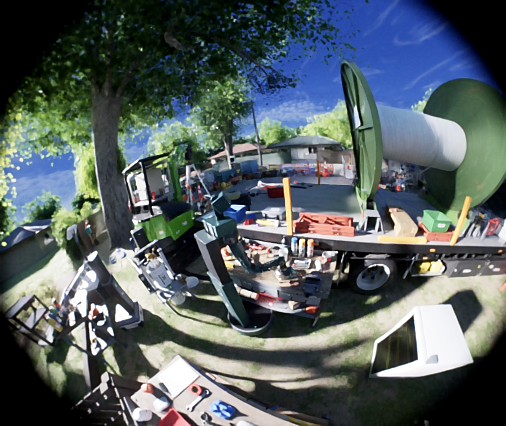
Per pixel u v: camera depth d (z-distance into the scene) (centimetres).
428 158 89.1
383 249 112.1
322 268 132.7
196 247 312.3
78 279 57.2
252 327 128.7
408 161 124.8
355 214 183.6
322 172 957.1
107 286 95.4
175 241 251.8
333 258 141.7
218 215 99.9
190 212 295.4
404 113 87.3
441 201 105.2
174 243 252.5
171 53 206.4
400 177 495.4
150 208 223.7
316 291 107.0
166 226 238.8
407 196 202.6
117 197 377.5
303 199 269.1
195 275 254.9
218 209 94.7
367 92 68.1
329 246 146.0
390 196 219.5
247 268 119.2
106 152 300.1
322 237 152.0
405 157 120.8
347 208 205.9
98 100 173.6
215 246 92.6
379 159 96.6
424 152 88.4
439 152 67.7
